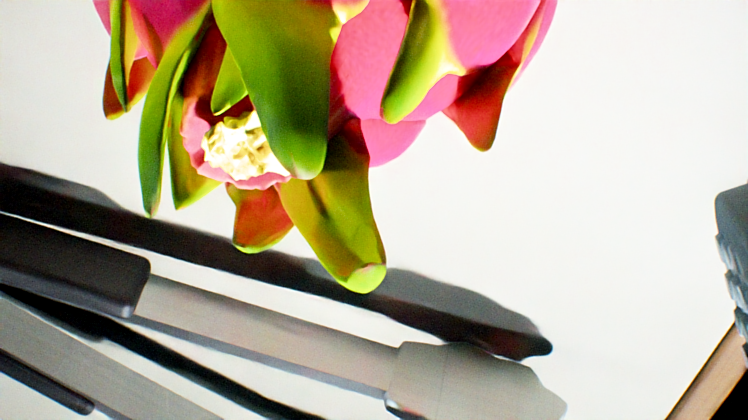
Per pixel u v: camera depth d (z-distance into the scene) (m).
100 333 0.443
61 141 0.398
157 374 0.450
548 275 0.400
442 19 0.232
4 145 0.402
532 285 0.403
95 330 0.442
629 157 0.371
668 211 0.380
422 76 0.222
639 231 0.386
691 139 0.365
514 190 0.384
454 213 0.392
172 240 0.414
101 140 0.395
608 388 0.423
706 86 0.354
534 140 0.373
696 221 0.381
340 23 0.224
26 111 0.393
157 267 0.421
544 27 0.268
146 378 0.440
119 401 0.430
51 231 0.409
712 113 0.359
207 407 0.456
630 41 0.350
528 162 0.377
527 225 0.390
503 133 0.373
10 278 0.399
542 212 0.387
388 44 0.234
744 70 0.350
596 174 0.376
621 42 0.351
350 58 0.228
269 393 0.447
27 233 0.406
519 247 0.395
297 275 0.415
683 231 0.383
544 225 0.389
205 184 0.231
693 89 0.355
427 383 0.405
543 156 0.375
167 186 0.402
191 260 0.418
